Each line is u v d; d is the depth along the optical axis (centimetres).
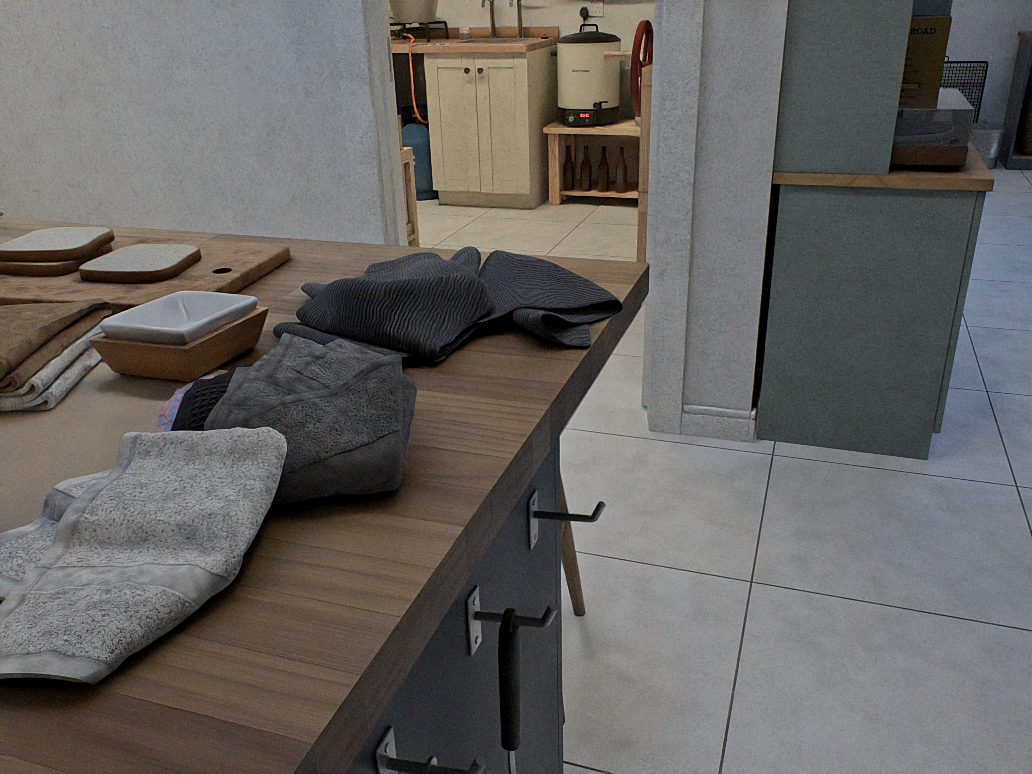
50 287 97.4
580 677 171.6
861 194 221.8
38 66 283.6
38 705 42.9
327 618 48.1
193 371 75.3
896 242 223.7
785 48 214.3
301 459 57.4
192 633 47.3
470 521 56.6
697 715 162.1
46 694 43.6
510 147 504.9
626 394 287.1
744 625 184.1
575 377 78.2
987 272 390.1
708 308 244.5
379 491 58.9
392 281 81.9
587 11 518.9
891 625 182.9
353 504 58.5
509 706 66.0
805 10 209.7
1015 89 582.1
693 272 241.8
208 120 271.6
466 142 511.4
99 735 41.1
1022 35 570.4
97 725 41.6
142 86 274.2
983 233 446.6
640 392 288.2
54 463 63.8
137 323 78.9
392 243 270.6
